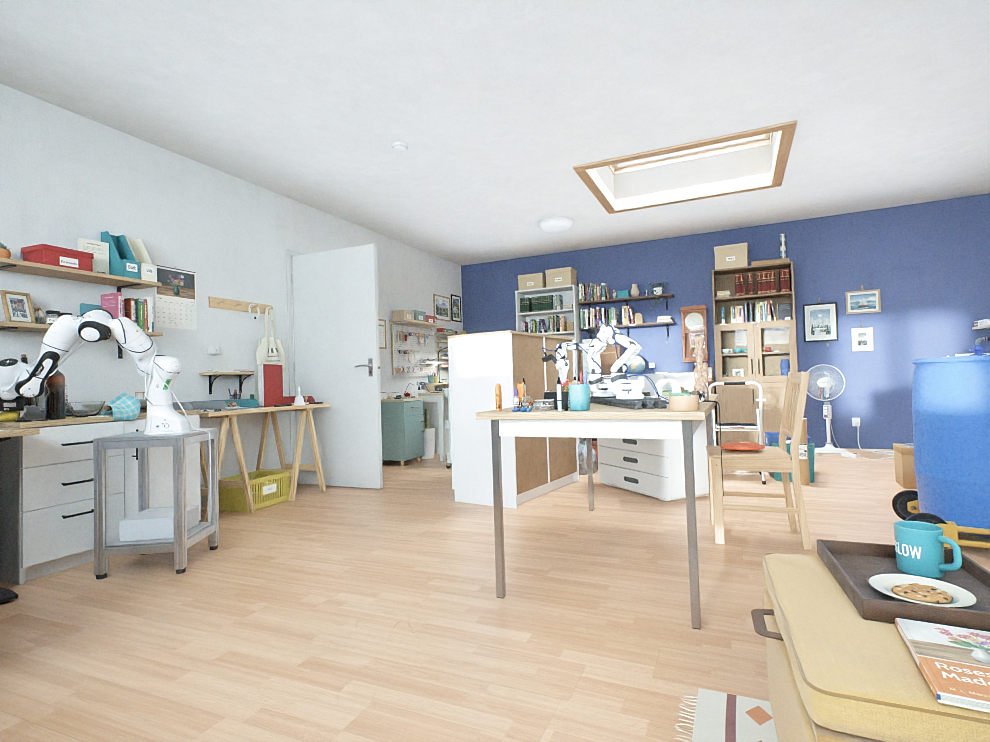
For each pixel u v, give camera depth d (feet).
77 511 8.855
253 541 9.962
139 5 7.812
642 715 4.527
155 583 8.005
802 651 2.791
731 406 19.628
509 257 24.145
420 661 5.490
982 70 10.300
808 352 19.601
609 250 22.605
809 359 19.587
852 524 9.907
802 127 12.293
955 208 17.945
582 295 22.417
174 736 4.484
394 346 20.064
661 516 10.778
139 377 11.629
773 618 3.810
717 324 19.919
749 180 16.041
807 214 19.112
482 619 6.394
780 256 19.993
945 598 3.150
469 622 6.326
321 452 15.183
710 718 4.447
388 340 19.943
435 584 7.536
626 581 7.435
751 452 9.157
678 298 21.453
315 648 5.842
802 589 3.533
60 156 10.477
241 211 14.192
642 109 11.167
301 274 15.534
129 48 8.767
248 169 13.612
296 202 15.991
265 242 14.870
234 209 13.996
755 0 8.078
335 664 5.495
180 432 8.805
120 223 11.410
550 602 6.814
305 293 15.468
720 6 8.171
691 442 6.033
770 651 3.993
